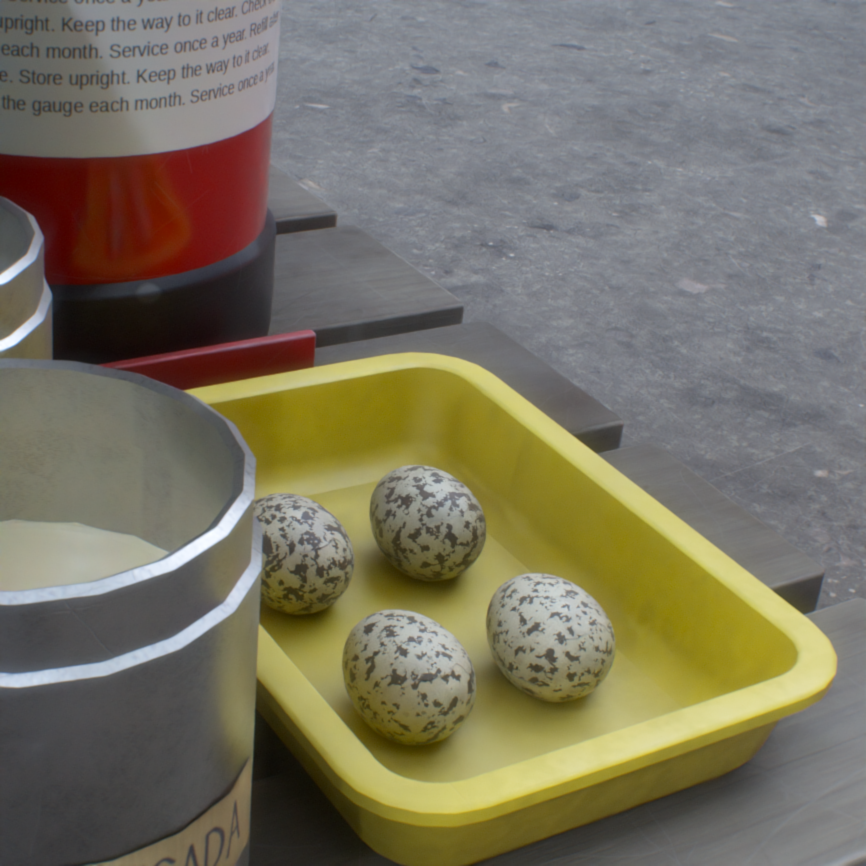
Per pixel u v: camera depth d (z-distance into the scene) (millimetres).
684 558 363
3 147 407
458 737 340
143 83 405
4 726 212
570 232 1260
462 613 379
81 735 216
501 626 347
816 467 965
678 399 1027
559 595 346
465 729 342
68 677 212
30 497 274
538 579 352
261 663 313
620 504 380
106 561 269
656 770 317
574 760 296
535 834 309
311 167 1338
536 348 1074
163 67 406
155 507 270
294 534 362
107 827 226
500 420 416
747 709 313
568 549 395
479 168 1370
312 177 1318
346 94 1521
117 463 269
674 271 1210
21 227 313
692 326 1127
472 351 510
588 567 390
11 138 406
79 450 270
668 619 367
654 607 371
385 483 388
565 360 1062
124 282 430
